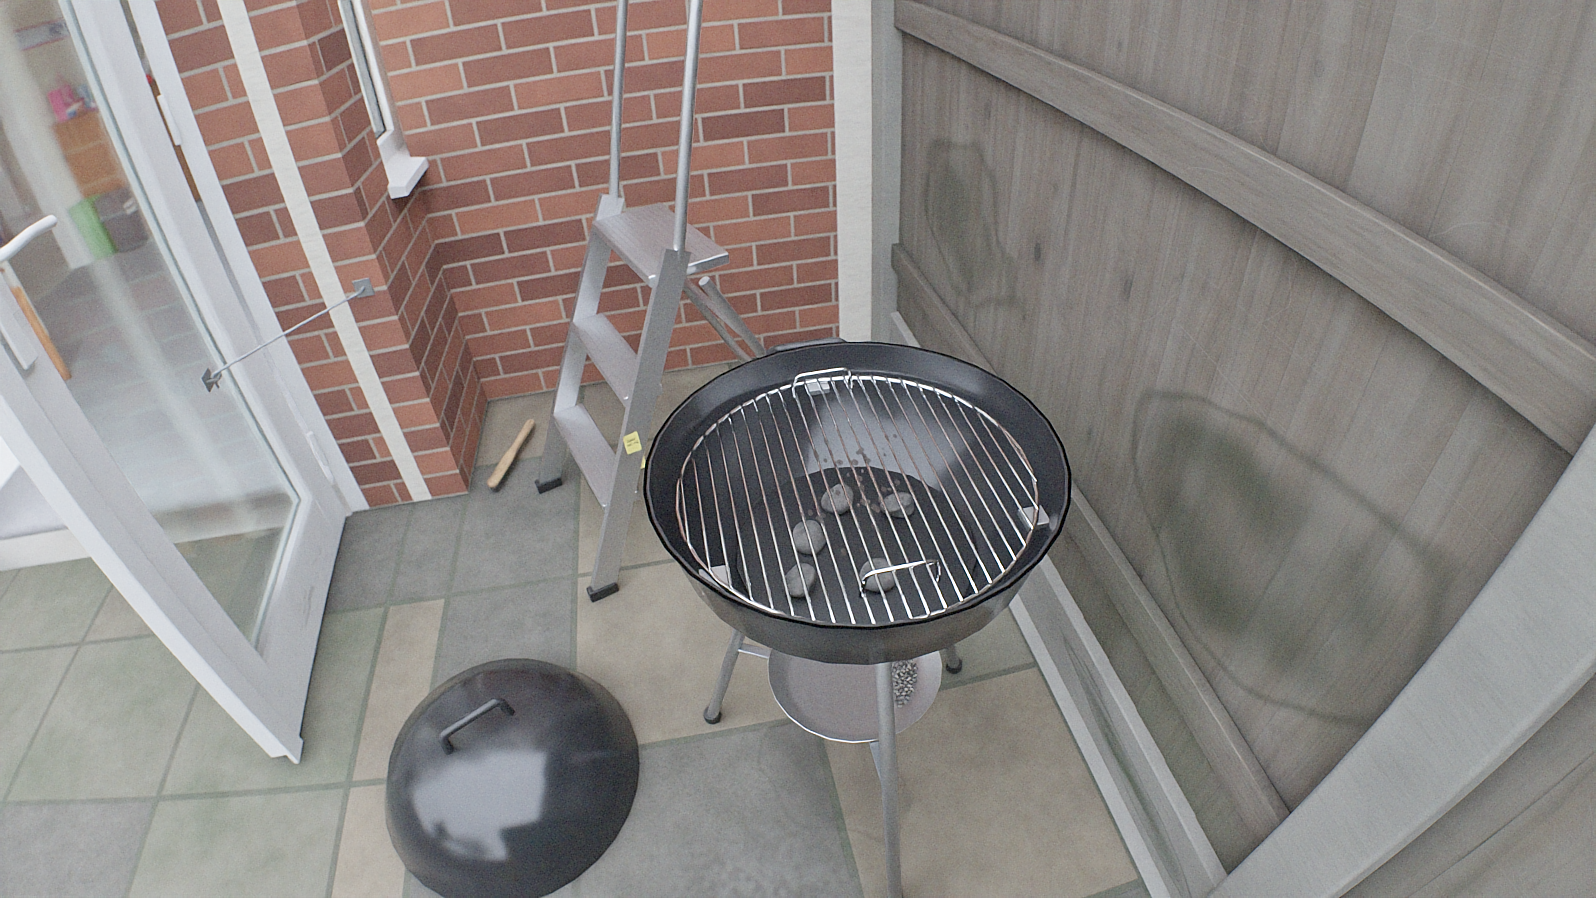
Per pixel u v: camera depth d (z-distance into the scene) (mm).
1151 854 1072
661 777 1250
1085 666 1256
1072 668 1309
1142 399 1016
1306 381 697
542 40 1633
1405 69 504
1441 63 469
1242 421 809
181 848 1095
